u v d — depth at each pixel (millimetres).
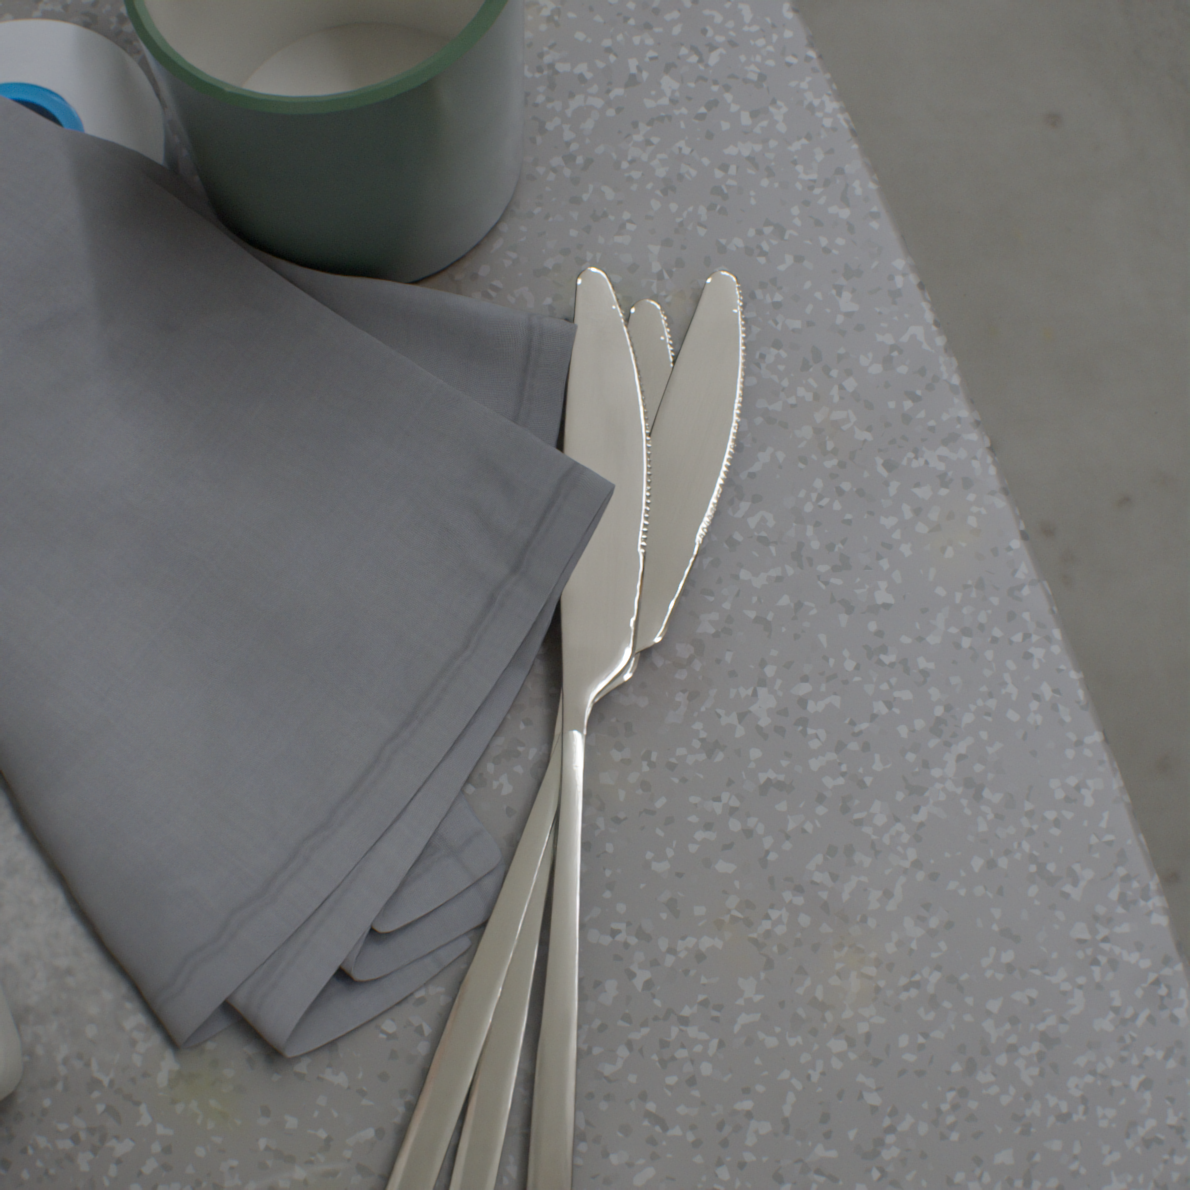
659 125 456
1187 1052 398
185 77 353
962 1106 395
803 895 408
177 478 421
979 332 1418
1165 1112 394
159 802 396
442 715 410
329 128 358
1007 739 417
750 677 420
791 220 449
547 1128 388
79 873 394
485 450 424
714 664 421
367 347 429
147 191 421
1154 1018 400
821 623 423
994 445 1394
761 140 455
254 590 416
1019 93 1473
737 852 410
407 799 404
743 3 465
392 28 456
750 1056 399
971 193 1448
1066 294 1426
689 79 459
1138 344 1416
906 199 1446
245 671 412
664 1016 401
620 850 410
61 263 416
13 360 413
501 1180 392
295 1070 398
